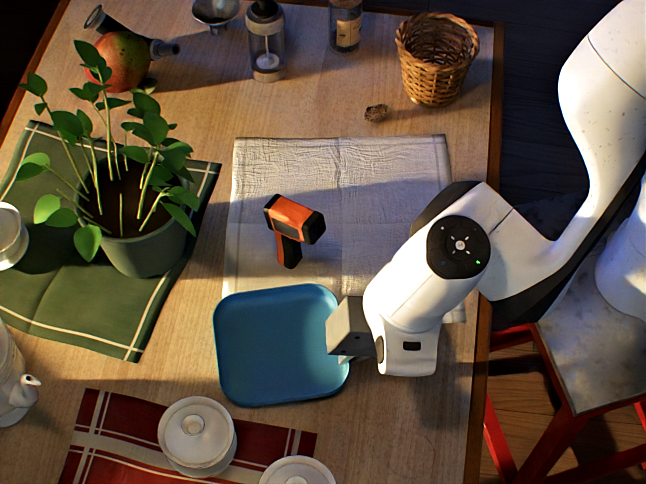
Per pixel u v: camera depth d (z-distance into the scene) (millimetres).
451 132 1444
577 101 854
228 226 1337
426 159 1413
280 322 1256
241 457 1154
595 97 840
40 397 1184
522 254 962
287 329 1251
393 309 978
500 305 986
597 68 831
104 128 1429
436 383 1219
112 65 1358
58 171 1381
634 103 831
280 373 1216
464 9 2665
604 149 867
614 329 1386
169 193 1054
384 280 985
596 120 852
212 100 1464
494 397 2018
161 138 1076
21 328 1237
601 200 900
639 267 1316
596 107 845
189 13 1572
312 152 1413
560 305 1405
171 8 1579
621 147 862
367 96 1478
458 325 1265
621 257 1345
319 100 1470
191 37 1540
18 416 1159
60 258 1299
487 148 1430
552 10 2684
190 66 1503
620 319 1396
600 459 1804
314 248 1322
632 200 1517
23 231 1303
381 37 1551
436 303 928
